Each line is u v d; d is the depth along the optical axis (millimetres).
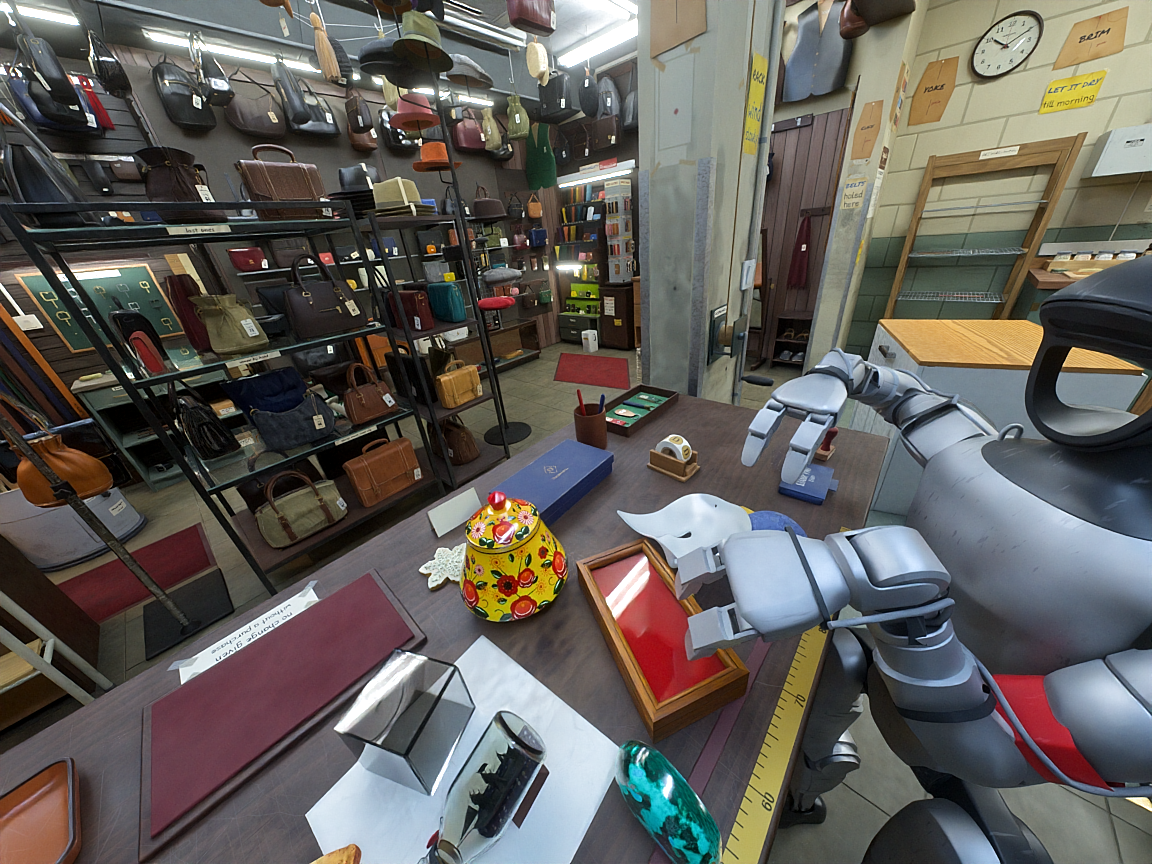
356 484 1795
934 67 2526
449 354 2236
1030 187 2472
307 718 398
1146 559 275
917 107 2644
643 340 1208
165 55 2195
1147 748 247
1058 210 2437
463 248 1856
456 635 480
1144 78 2080
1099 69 2154
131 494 2652
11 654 1203
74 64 2189
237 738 385
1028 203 2262
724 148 919
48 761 393
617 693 404
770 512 509
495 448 2498
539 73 3035
